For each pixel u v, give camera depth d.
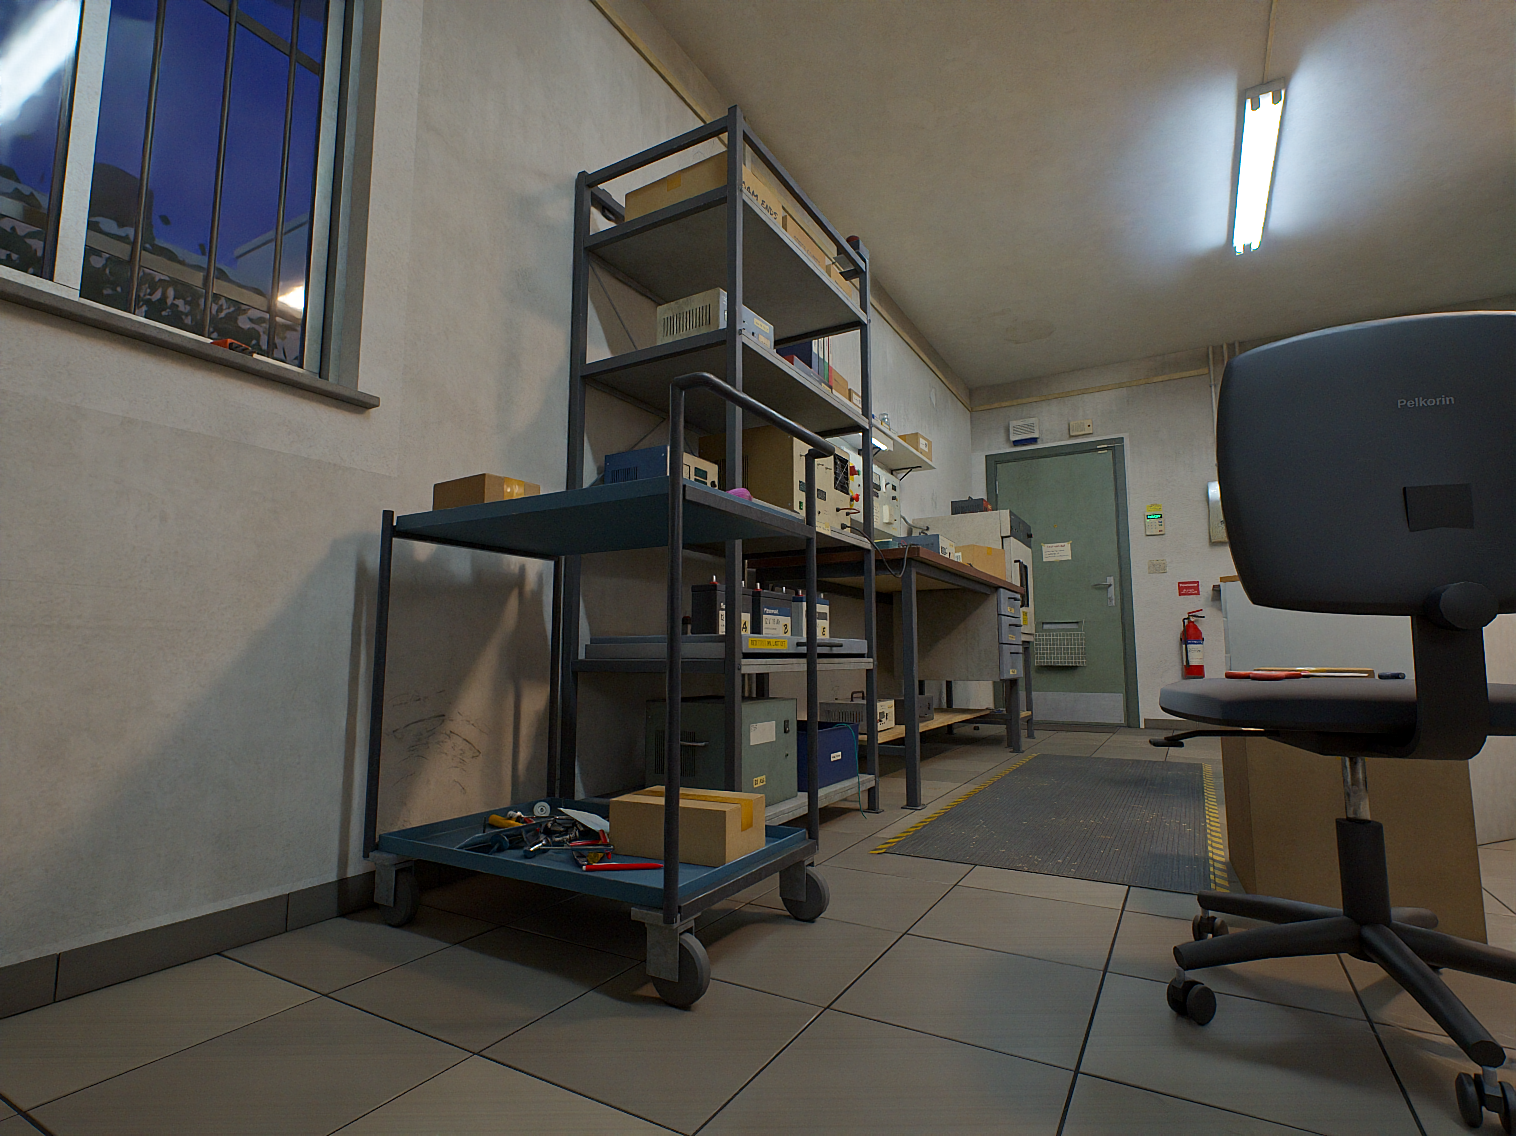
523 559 1.930
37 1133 0.799
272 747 1.382
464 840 1.503
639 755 2.284
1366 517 0.872
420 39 1.750
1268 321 4.928
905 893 1.606
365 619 1.552
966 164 3.353
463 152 1.839
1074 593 5.613
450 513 1.431
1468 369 0.872
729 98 2.955
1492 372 0.865
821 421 2.558
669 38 2.650
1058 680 5.609
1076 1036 1.001
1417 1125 0.814
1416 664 0.851
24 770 1.090
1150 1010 1.074
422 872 1.625
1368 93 2.932
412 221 1.703
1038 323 4.954
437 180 1.769
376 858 1.417
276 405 1.423
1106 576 5.515
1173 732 5.022
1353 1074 0.909
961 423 5.891
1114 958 1.260
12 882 1.072
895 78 2.854
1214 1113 0.832
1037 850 1.943
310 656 1.451
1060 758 3.707
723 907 1.517
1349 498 0.883
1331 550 0.880
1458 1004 0.855
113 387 1.207
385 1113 0.833
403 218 1.684
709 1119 0.825
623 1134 0.796
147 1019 1.051
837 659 2.245
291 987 1.151
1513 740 2.122
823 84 2.884
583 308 2.120
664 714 1.962
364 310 1.590
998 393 6.048
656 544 1.702
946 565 2.809
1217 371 5.287
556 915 1.471
